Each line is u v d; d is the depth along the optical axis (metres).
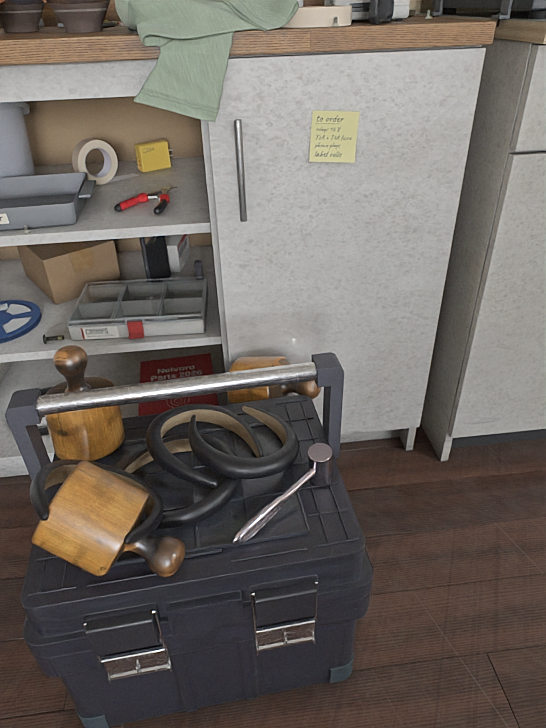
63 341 1.074
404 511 1.151
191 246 1.471
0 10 0.897
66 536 0.592
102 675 0.738
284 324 1.036
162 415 0.828
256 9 0.788
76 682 0.737
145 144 1.200
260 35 0.751
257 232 0.923
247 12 0.778
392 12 0.828
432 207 0.934
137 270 1.349
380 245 0.964
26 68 0.765
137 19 0.751
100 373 1.429
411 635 0.928
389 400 1.179
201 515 0.708
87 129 1.275
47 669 0.697
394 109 0.835
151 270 1.237
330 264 0.974
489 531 1.103
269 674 0.821
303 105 0.816
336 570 0.698
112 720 0.815
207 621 0.691
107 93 0.794
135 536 0.603
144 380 1.343
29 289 1.276
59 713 0.842
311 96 0.810
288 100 0.810
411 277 1.009
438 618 0.952
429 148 0.875
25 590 0.650
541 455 1.278
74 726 0.827
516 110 0.830
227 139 0.832
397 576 1.024
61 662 0.692
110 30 0.891
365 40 0.769
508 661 0.888
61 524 0.590
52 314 1.169
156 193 1.059
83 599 0.639
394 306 1.041
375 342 1.085
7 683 0.881
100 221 0.958
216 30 0.732
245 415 0.912
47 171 1.259
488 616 0.953
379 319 1.055
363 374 1.129
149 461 0.813
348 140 0.852
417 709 0.832
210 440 0.811
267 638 0.748
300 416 0.906
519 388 1.139
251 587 0.682
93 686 0.750
